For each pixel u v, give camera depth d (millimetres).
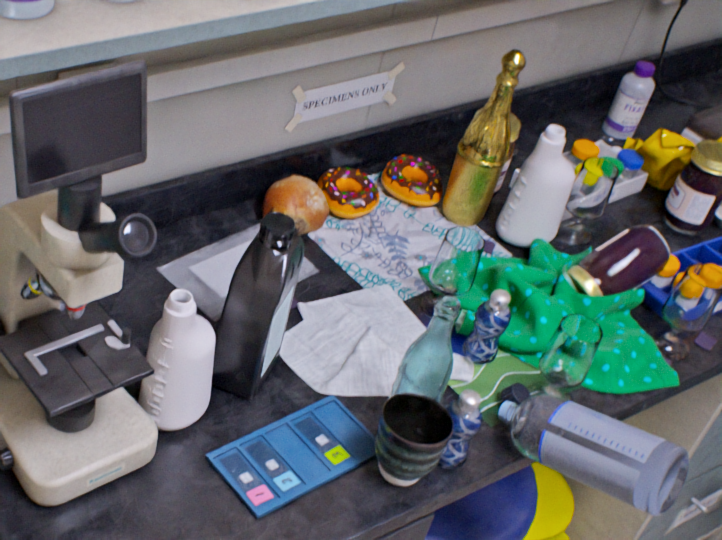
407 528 1336
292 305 1513
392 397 1274
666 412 1858
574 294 1532
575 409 1300
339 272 1581
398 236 1660
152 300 1488
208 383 1300
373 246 1635
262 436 1326
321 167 1722
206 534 1217
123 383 1163
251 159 1640
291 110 1628
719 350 1558
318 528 1242
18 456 1205
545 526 1976
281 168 1672
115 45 1118
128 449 1230
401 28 1613
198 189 1603
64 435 1231
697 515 2160
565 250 1688
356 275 1580
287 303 1350
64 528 1200
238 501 1256
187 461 1290
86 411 1228
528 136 1920
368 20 1592
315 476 1292
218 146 1595
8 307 1210
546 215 1629
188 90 1466
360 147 1742
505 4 1705
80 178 1011
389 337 1486
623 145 1938
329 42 1551
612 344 1503
